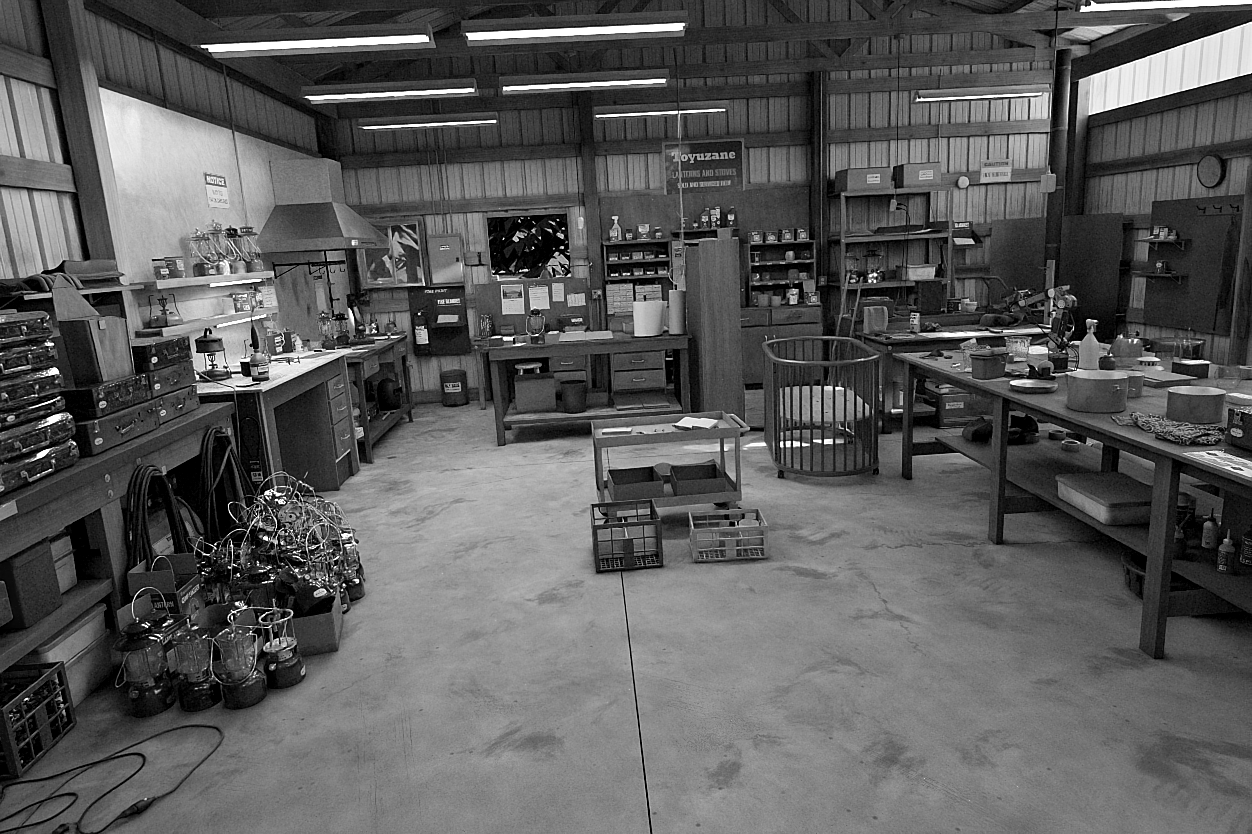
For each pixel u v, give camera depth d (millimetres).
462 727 2924
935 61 8743
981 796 2422
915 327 6862
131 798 2635
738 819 2384
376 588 4194
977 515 4751
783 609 3701
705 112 7433
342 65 8425
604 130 8843
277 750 2849
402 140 8740
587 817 2428
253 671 3185
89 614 3301
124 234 4528
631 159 8908
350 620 3840
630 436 4579
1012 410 7311
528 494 5650
